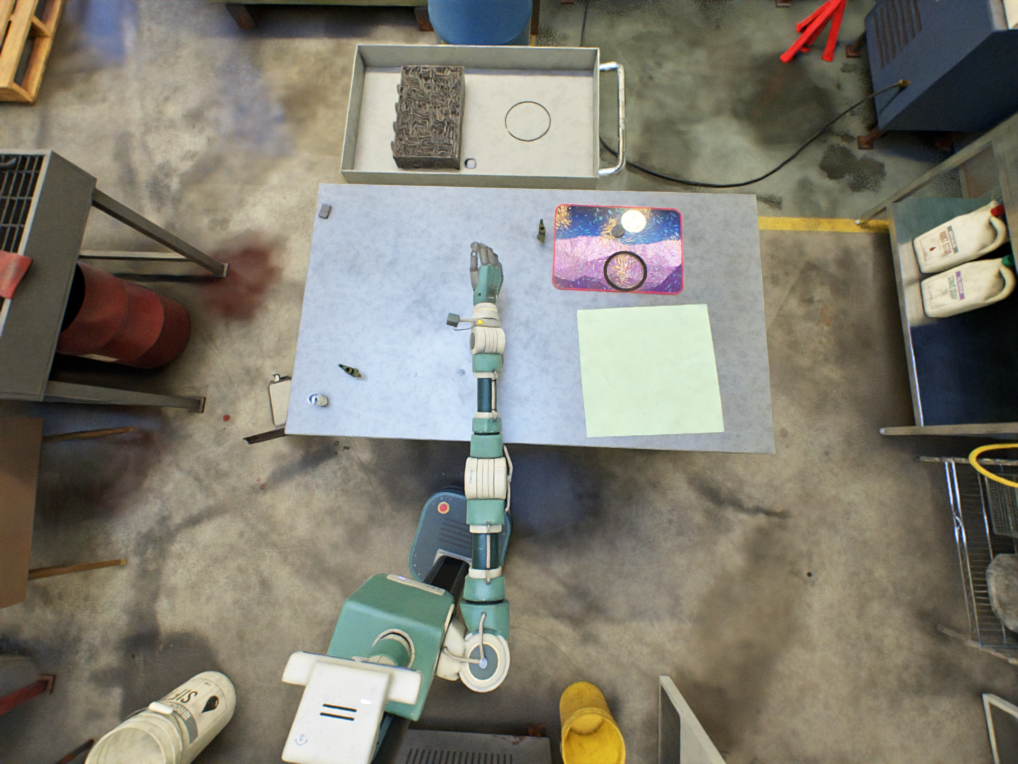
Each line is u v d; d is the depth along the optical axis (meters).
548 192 1.081
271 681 1.695
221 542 1.798
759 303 1.016
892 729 1.623
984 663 1.659
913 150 2.080
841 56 2.189
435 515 1.569
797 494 1.790
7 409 1.924
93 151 2.168
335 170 2.121
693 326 1.007
